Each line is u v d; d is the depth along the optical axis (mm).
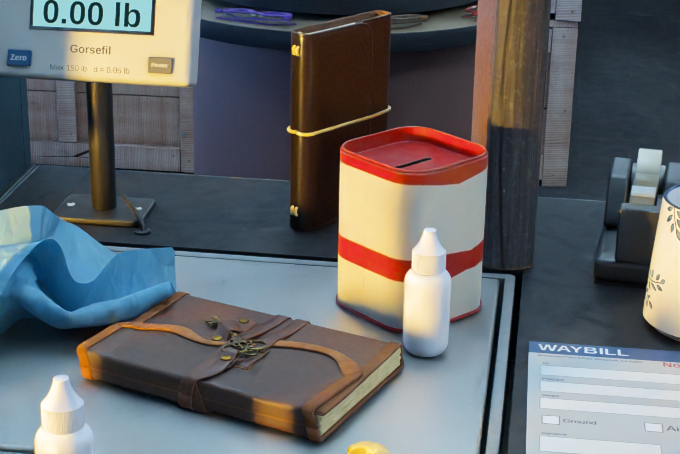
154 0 1252
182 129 4225
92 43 1261
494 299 1175
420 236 1087
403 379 1045
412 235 1086
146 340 1044
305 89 1255
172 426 978
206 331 1063
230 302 1161
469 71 2647
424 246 1052
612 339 1111
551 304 1167
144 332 1056
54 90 4250
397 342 1100
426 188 1075
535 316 1146
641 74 5382
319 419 959
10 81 1379
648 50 5699
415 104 2584
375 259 1111
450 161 1128
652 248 1183
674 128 4792
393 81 2552
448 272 1069
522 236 1217
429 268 1053
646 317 1127
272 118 2590
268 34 2443
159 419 987
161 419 987
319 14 2545
